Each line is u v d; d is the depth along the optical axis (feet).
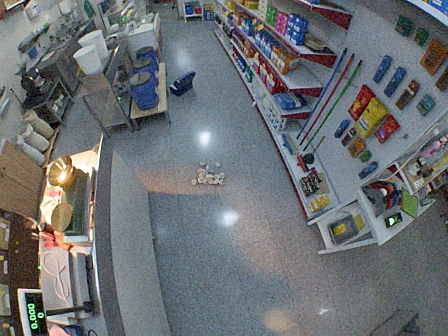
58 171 2.421
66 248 2.567
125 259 3.190
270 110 7.054
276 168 6.812
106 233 2.803
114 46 6.558
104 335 1.873
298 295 4.526
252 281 4.845
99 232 2.592
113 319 1.950
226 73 9.913
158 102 7.472
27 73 5.466
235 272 5.002
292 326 4.001
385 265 4.637
